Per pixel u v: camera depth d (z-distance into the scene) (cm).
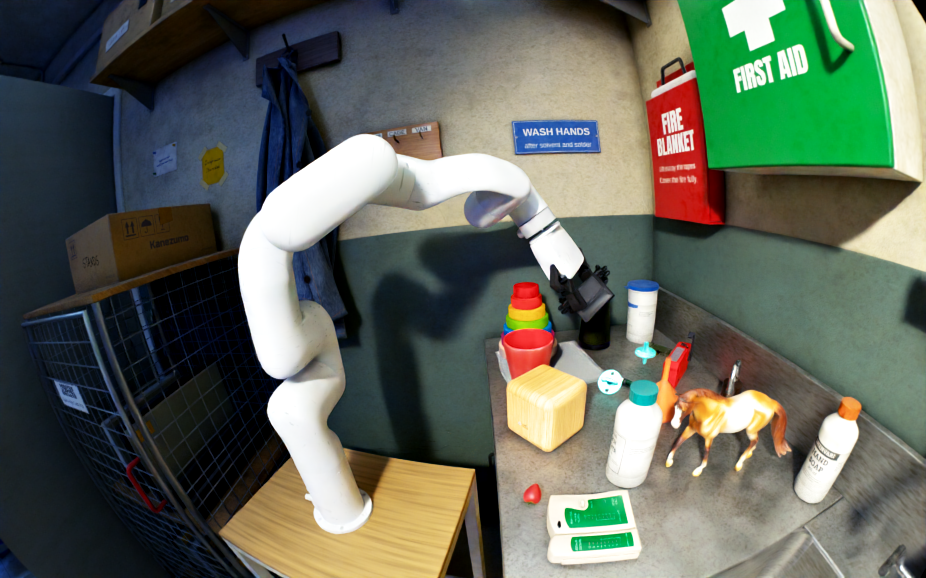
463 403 101.6
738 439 37.7
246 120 79.5
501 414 58.9
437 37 72.1
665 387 49.5
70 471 48.8
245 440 82.6
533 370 53.6
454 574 96.0
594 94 74.5
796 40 15.1
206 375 84.7
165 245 64.8
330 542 48.1
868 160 12.0
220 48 71.7
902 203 12.4
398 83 76.4
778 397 36.3
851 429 17.6
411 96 77.4
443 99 77.4
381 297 93.1
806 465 23.0
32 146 39.5
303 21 70.3
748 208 44.1
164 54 60.7
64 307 34.3
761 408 28.6
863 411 18.6
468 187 48.9
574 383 47.8
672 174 61.5
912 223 11.3
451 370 98.4
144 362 100.7
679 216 61.9
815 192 27.4
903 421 11.7
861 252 20.4
